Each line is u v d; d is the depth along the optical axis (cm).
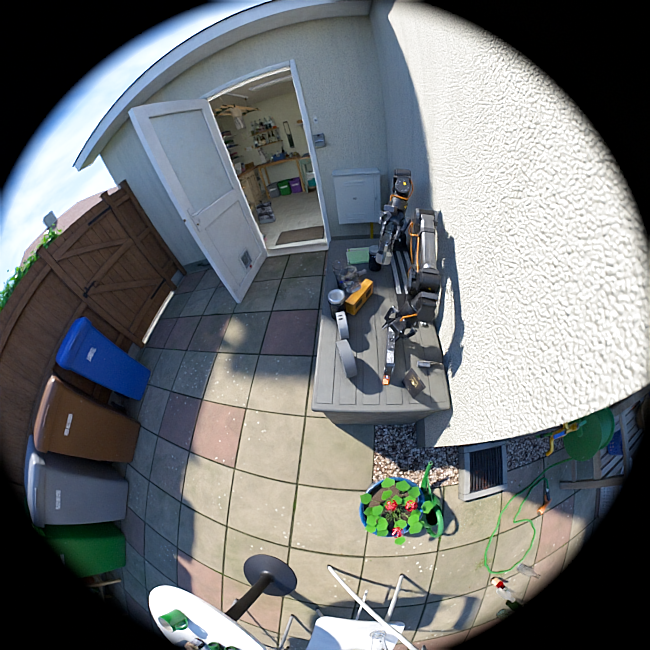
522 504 46.3
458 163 38.7
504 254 31.6
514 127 11.9
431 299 52.3
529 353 25.5
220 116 234.7
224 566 59.8
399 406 63.1
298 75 66.8
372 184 133.3
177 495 92.8
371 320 85.9
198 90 65.5
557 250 15.4
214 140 107.2
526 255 24.2
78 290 101.5
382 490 70.2
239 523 81.5
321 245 226.9
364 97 80.8
